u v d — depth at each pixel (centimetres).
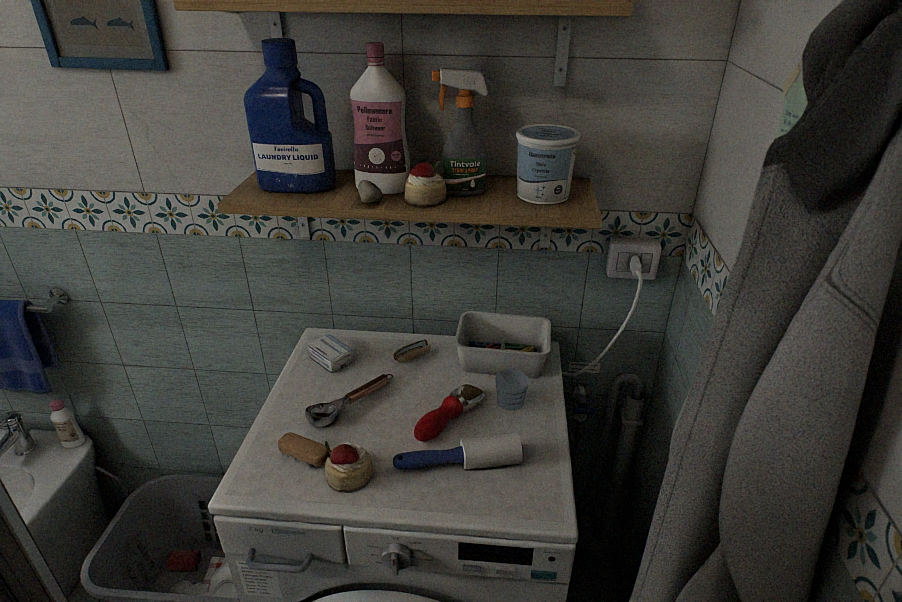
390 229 131.5
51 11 113.8
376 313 143.7
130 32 114.4
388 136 107.3
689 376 119.8
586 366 133.2
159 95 121.0
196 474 180.5
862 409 63.0
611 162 119.4
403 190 113.0
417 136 120.4
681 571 77.5
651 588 82.1
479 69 112.6
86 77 120.5
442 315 142.2
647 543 81.4
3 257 145.5
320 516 94.3
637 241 125.6
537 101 114.6
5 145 130.0
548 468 102.6
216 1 90.8
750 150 95.5
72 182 133.1
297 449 101.6
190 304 147.6
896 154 47.1
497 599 102.1
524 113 116.0
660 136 115.9
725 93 107.9
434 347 133.3
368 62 113.8
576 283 134.3
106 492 189.0
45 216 138.2
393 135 107.4
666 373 136.1
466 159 108.1
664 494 76.1
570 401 152.1
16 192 135.6
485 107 116.1
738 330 61.8
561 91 113.3
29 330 150.6
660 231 125.8
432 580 101.1
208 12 111.9
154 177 130.6
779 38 87.2
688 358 121.0
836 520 66.4
